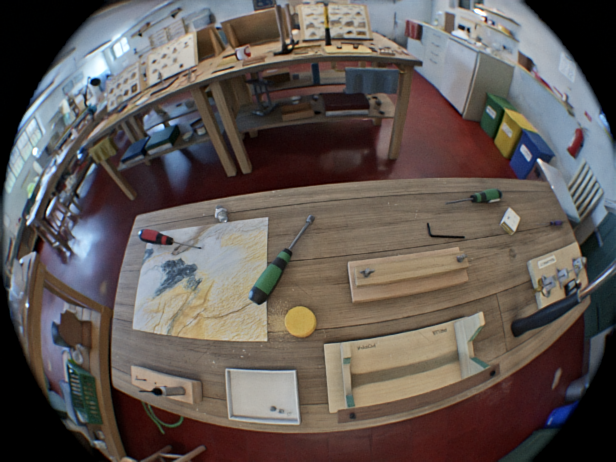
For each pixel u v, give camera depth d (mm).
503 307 284
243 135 1843
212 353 296
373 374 259
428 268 300
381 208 403
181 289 351
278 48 1070
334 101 1309
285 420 240
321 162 1612
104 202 1738
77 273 1308
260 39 1267
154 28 2831
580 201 776
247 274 358
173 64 1080
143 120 2670
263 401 256
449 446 615
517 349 239
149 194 1658
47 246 1604
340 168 1567
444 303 307
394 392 242
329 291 336
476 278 319
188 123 1551
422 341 273
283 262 344
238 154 1460
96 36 985
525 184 414
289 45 1046
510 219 347
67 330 640
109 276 1273
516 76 1174
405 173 1509
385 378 254
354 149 1664
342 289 336
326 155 1648
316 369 280
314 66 1521
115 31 1639
